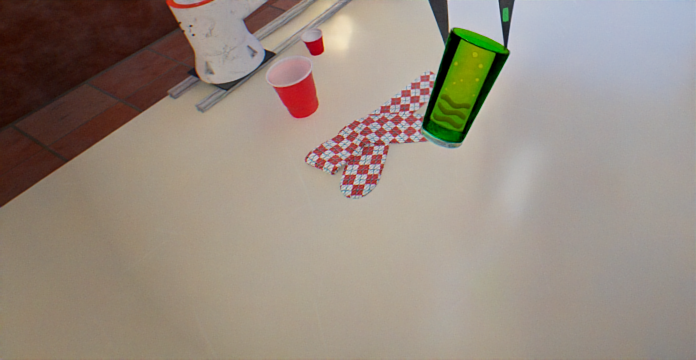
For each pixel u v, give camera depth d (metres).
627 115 0.980
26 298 0.689
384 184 0.844
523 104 1.009
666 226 0.773
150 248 0.750
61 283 0.707
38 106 2.019
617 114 0.983
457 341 0.637
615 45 1.177
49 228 0.781
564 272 0.712
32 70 1.969
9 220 0.793
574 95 1.031
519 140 0.927
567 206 0.805
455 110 0.573
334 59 1.138
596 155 0.895
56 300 0.687
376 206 0.807
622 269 0.715
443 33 0.639
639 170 0.865
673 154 0.895
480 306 0.673
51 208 0.811
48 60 2.011
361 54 1.154
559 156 0.894
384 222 0.783
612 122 0.964
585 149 0.907
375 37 1.211
